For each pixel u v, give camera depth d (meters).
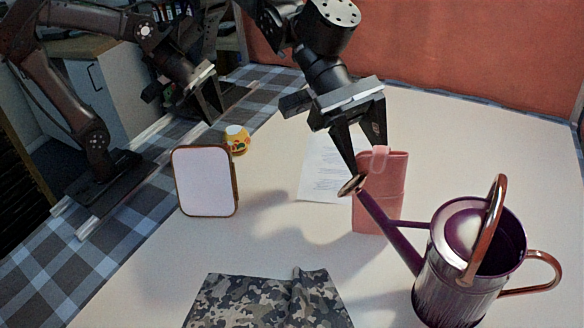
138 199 0.690
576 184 0.581
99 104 1.554
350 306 0.466
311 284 0.490
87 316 0.467
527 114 0.800
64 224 0.645
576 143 0.684
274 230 0.594
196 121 0.919
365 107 0.460
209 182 0.605
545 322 0.384
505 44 0.753
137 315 0.472
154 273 0.537
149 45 0.612
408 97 0.909
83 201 0.645
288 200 0.648
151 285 0.518
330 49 0.436
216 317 0.455
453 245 0.354
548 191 0.580
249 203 0.652
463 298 0.348
